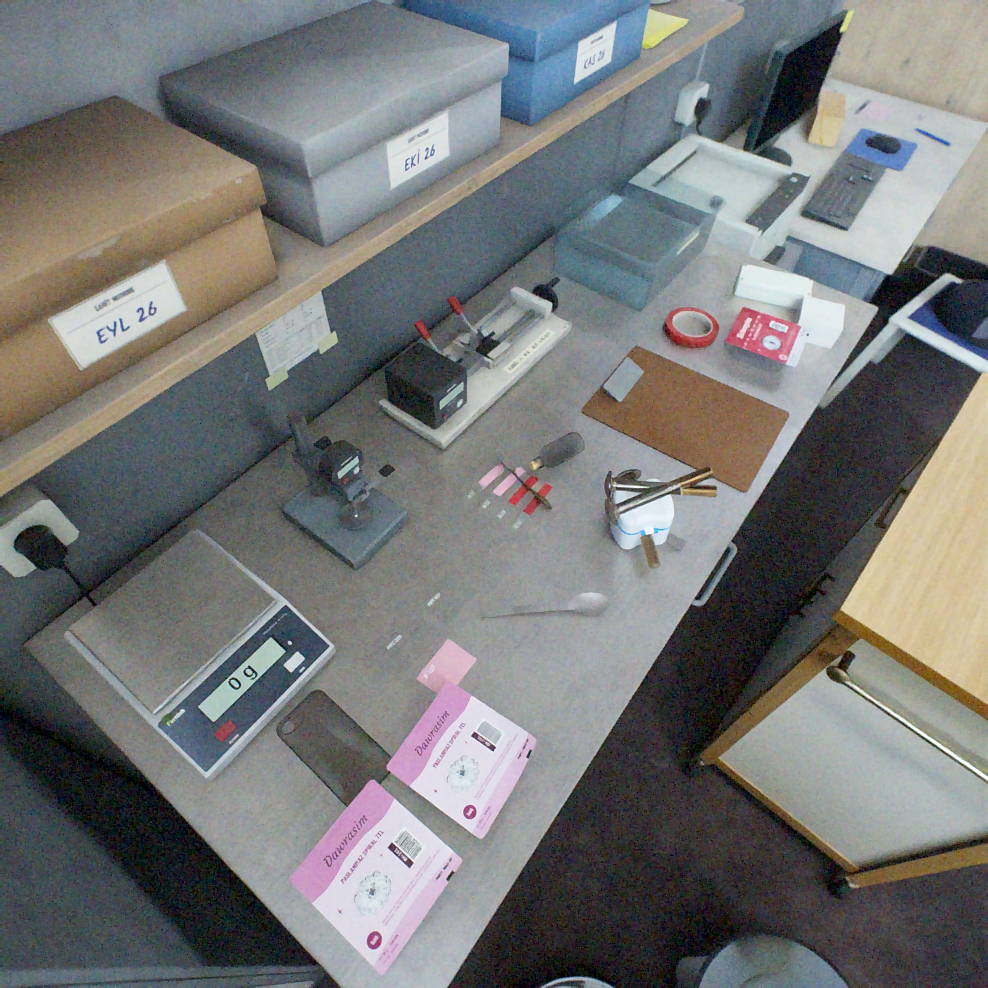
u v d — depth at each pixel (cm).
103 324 50.8
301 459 91.7
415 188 72.0
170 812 130.4
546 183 137.5
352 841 70.8
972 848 108.1
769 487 221.7
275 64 66.4
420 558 97.1
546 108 84.2
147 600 83.6
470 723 78.9
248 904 116.2
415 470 107.2
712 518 103.2
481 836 71.4
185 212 50.9
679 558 98.5
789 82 179.2
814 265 253.2
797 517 214.4
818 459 230.0
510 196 128.9
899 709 101.0
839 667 98.0
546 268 142.4
